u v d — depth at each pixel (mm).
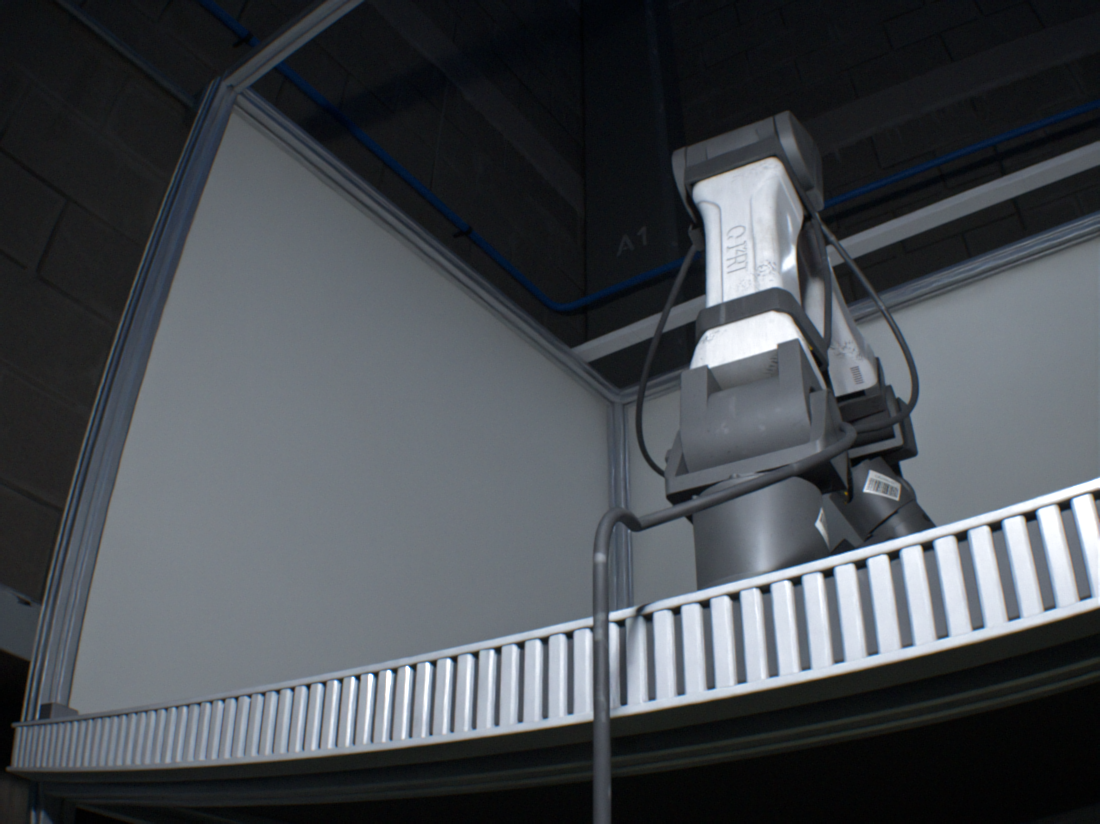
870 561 323
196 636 917
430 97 2990
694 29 4202
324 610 1075
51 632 752
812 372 494
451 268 1478
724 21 4102
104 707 799
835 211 3230
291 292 1198
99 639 821
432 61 3063
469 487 1381
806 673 317
